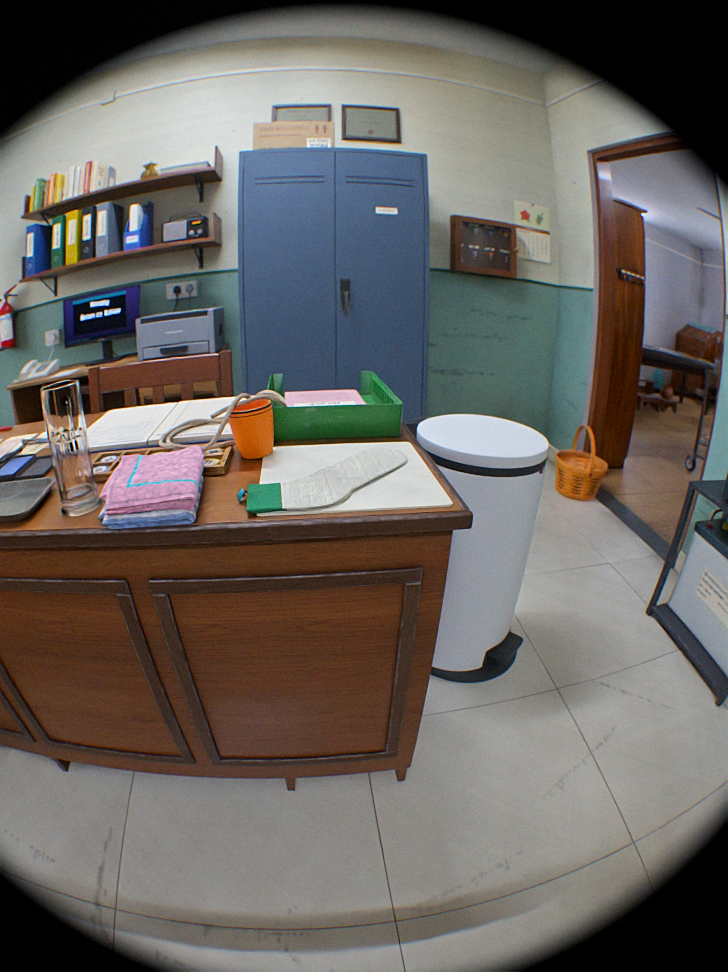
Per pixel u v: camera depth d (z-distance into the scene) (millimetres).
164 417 990
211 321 2023
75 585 608
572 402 2550
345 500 619
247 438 739
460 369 2686
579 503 2324
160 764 840
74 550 591
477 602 1168
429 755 1037
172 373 1168
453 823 842
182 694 735
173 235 2025
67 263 1896
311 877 725
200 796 909
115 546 595
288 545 620
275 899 665
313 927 601
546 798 863
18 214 1864
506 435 1092
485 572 1126
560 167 2014
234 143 1930
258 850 784
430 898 659
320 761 848
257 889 686
